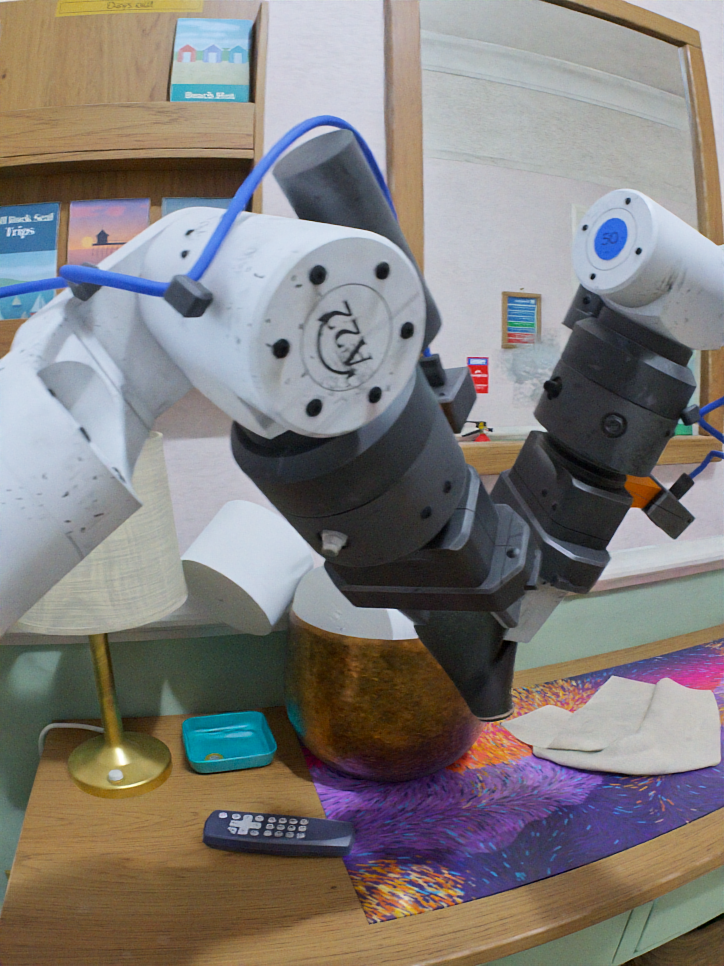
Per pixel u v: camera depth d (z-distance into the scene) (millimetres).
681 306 338
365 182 227
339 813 637
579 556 381
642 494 425
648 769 663
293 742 785
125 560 587
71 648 794
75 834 563
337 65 776
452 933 458
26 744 791
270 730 772
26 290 224
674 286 329
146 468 613
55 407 184
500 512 347
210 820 589
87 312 232
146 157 677
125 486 201
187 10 697
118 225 718
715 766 662
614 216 335
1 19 628
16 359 205
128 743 697
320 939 453
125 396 251
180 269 211
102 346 242
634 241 321
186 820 613
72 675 799
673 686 853
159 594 620
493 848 571
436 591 335
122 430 246
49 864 508
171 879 517
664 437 372
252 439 261
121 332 244
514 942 445
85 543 201
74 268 182
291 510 268
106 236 716
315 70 769
